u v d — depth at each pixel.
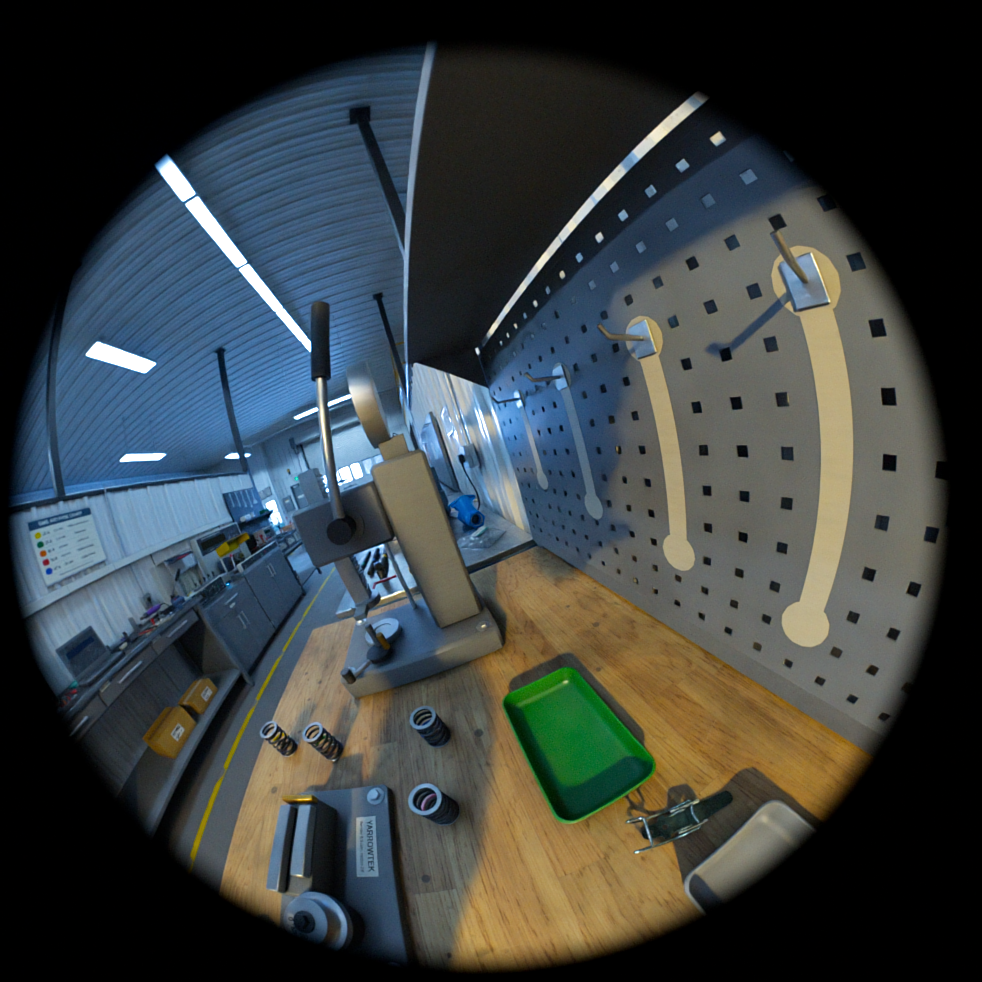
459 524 1.131
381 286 3.594
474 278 0.283
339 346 5.151
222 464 8.507
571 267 0.219
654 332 0.177
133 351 1.443
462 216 0.162
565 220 0.183
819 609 0.091
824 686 0.073
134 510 1.200
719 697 0.172
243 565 2.130
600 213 0.144
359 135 0.782
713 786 0.095
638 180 0.092
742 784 0.079
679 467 0.213
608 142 0.071
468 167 0.103
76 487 1.962
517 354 0.419
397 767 0.217
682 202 0.081
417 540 0.369
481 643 0.372
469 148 0.084
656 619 0.324
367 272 3.070
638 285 0.164
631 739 0.168
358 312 4.107
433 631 0.404
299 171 0.922
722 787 0.089
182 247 0.878
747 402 0.127
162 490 1.619
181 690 1.070
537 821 0.133
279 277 2.284
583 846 0.097
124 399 1.954
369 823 0.138
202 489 2.294
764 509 0.137
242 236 1.304
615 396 0.260
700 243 0.094
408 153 1.172
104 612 0.653
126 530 1.075
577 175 0.115
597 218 0.151
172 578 1.320
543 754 0.201
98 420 1.659
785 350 0.083
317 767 0.213
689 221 0.088
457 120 0.057
